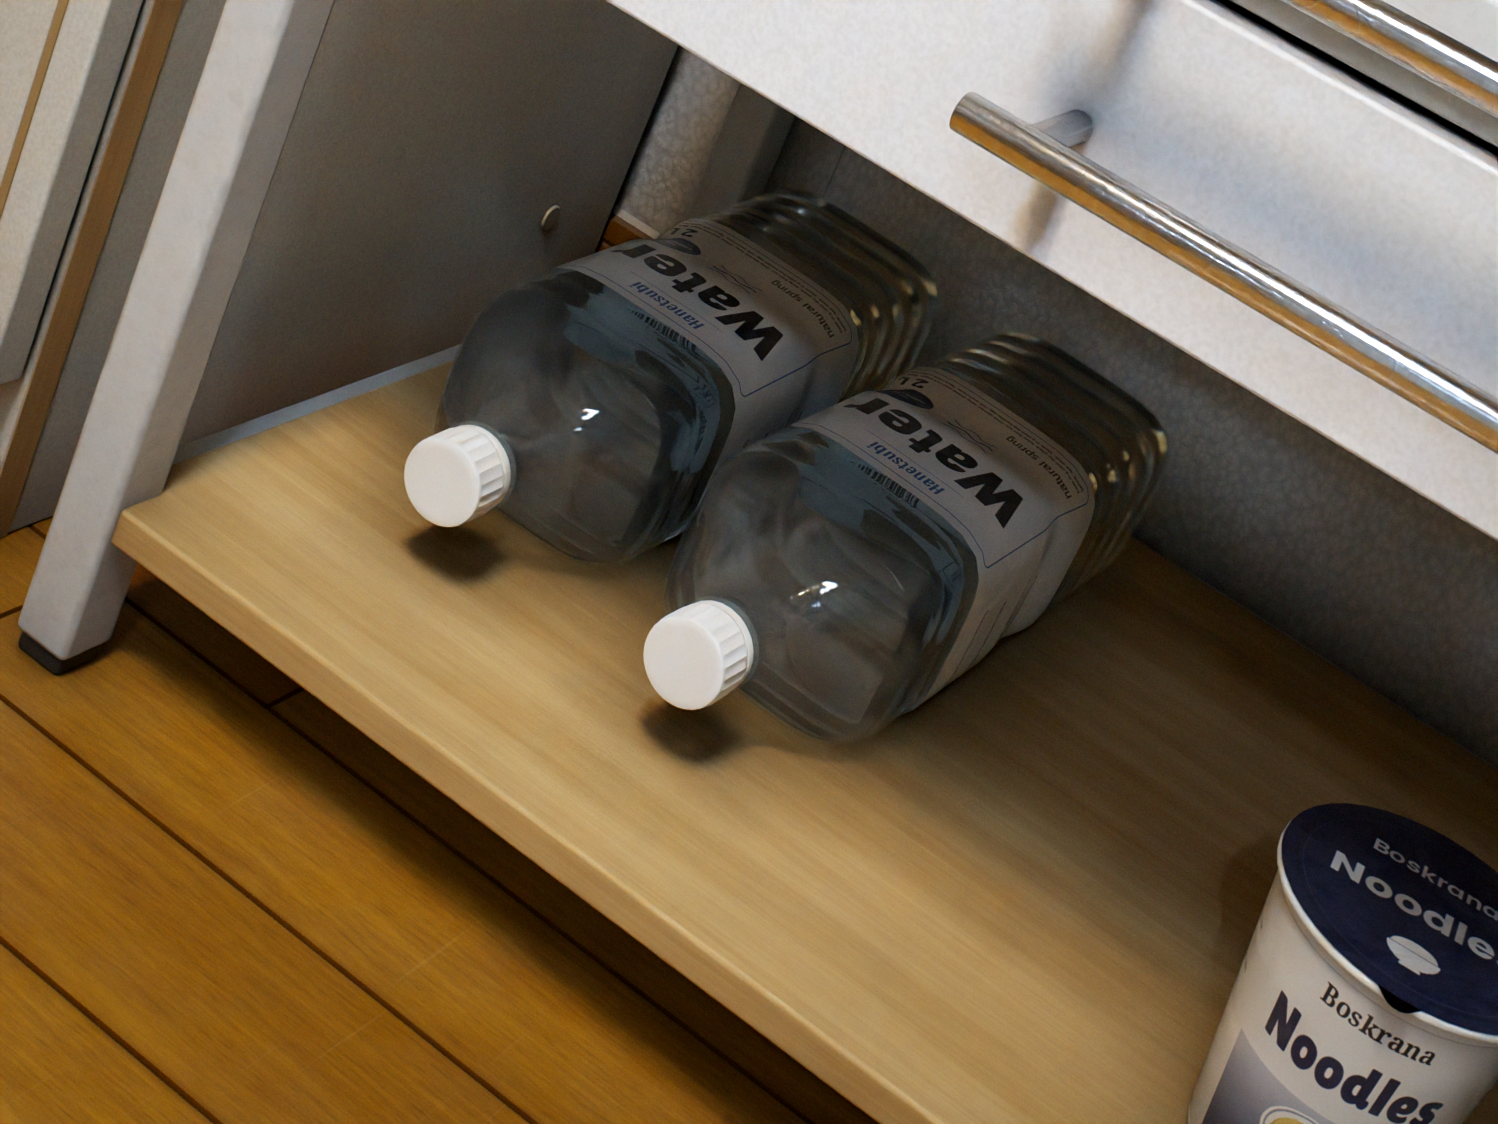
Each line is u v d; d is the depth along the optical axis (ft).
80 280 2.882
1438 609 3.588
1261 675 3.496
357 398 3.169
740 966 2.486
